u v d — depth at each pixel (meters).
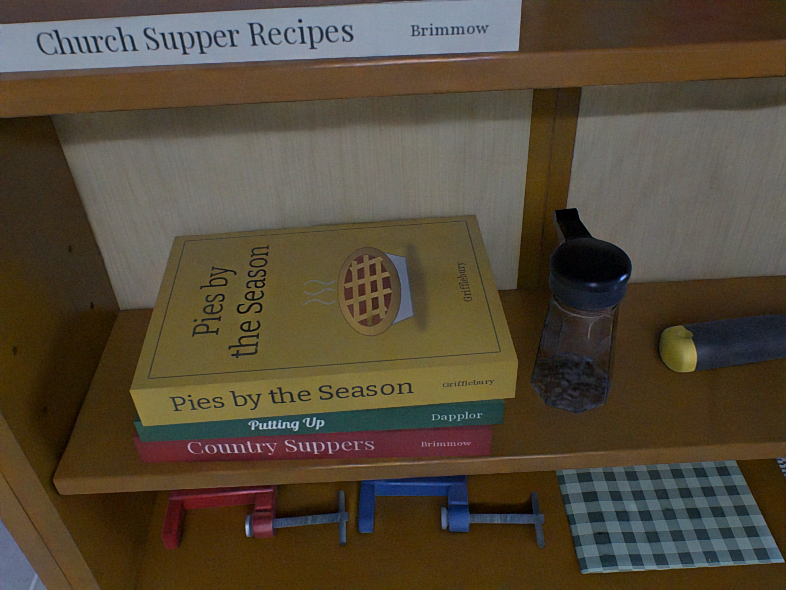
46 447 0.443
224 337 0.429
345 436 0.433
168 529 0.588
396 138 0.493
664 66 0.289
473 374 0.409
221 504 0.623
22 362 0.420
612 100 0.481
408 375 0.406
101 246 0.541
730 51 0.286
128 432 0.470
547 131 0.493
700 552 0.573
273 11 0.277
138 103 0.292
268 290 0.462
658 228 0.546
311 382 0.404
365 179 0.512
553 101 0.480
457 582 0.564
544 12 0.320
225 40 0.284
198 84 0.288
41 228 0.452
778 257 0.567
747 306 0.540
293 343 0.423
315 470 0.444
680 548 0.576
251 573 0.578
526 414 0.468
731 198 0.532
